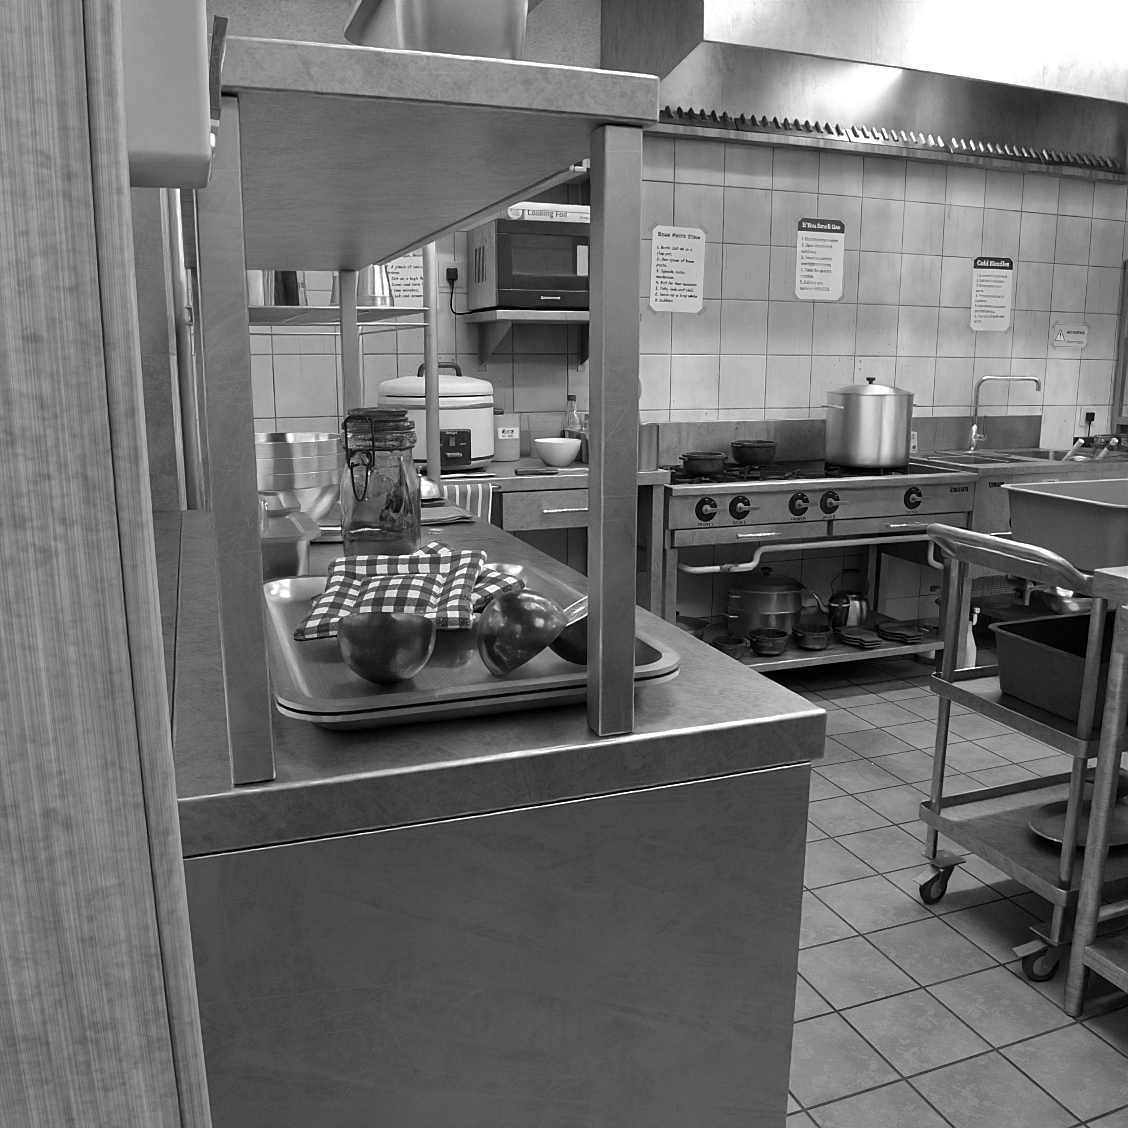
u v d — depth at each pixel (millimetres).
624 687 657
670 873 690
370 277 1779
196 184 478
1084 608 3919
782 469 3600
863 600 3845
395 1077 646
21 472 369
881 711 3450
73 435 373
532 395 3501
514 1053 674
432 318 1770
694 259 3609
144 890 415
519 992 666
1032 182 4062
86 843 403
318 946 610
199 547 1302
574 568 3682
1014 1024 1805
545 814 647
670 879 691
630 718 663
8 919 397
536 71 554
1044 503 1955
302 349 3206
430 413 1803
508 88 551
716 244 3629
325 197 857
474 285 3257
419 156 681
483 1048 665
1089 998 1874
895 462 3526
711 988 722
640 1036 709
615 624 646
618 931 684
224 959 591
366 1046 635
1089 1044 1744
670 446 3666
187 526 1462
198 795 569
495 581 875
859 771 2950
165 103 416
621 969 691
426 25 587
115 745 400
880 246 3868
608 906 677
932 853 2222
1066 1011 1826
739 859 708
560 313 3086
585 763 650
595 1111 708
